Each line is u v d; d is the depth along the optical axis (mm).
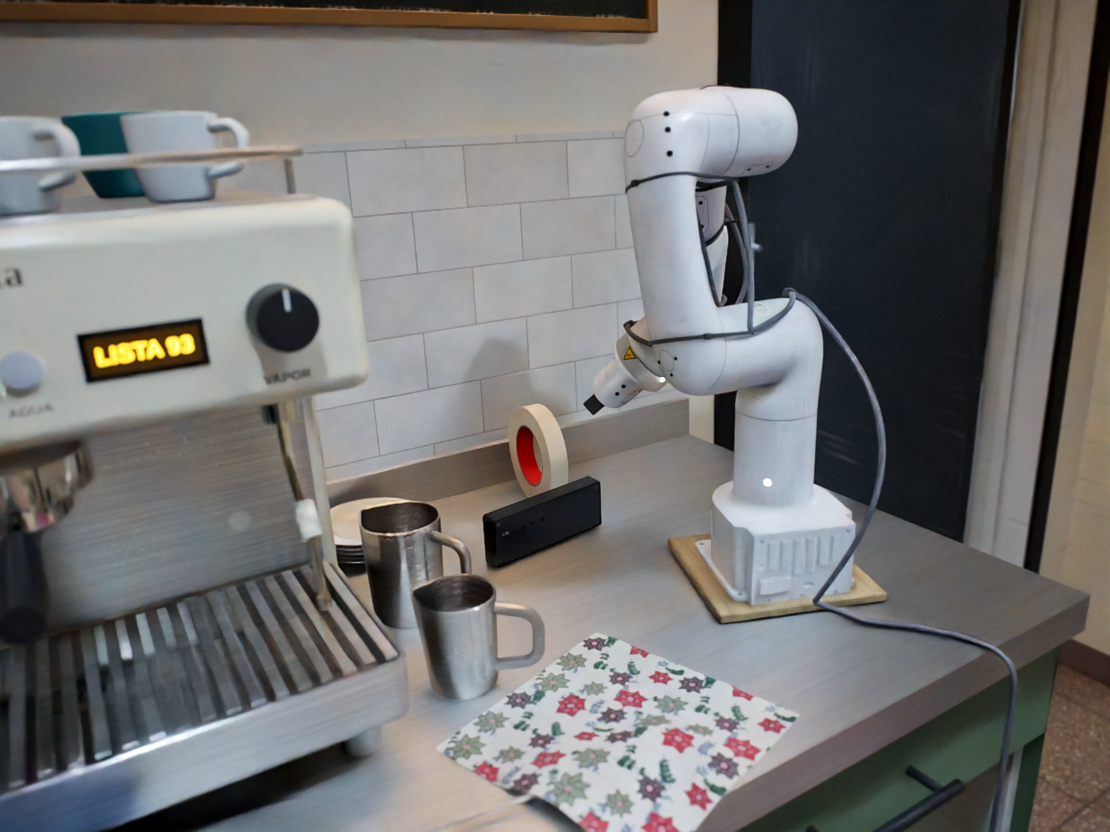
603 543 993
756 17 2471
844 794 724
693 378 761
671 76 1189
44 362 475
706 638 795
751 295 763
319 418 1038
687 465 1216
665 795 596
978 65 1848
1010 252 1910
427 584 739
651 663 758
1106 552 2047
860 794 738
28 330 467
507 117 1078
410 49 995
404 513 873
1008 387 1965
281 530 741
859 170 2215
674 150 730
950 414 2082
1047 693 881
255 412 705
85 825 525
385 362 1065
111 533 669
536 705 709
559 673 751
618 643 790
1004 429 1995
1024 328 1917
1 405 469
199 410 527
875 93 2122
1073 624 828
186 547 702
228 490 709
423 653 793
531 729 680
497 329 1135
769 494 840
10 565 465
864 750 686
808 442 831
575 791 593
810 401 817
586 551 976
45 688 594
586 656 774
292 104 943
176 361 509
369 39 968
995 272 1944
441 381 1111
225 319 520
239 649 633
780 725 671
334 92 963
